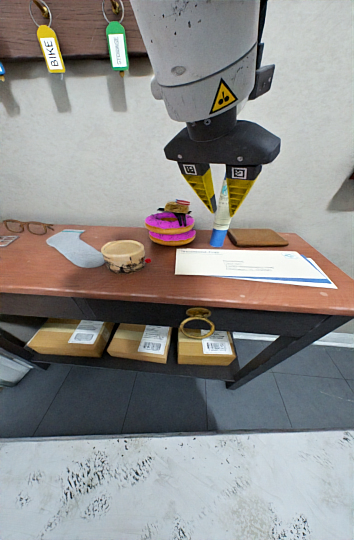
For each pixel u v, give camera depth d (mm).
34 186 466
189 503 125
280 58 275
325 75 283
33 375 820
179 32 108
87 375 821
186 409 713
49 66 281
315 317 286
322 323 297
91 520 119
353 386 785
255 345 950
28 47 279
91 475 136
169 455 145
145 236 446
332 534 115
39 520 119
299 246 401
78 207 500
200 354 646
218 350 658
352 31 251
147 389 773
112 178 432
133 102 327
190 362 706
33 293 287
